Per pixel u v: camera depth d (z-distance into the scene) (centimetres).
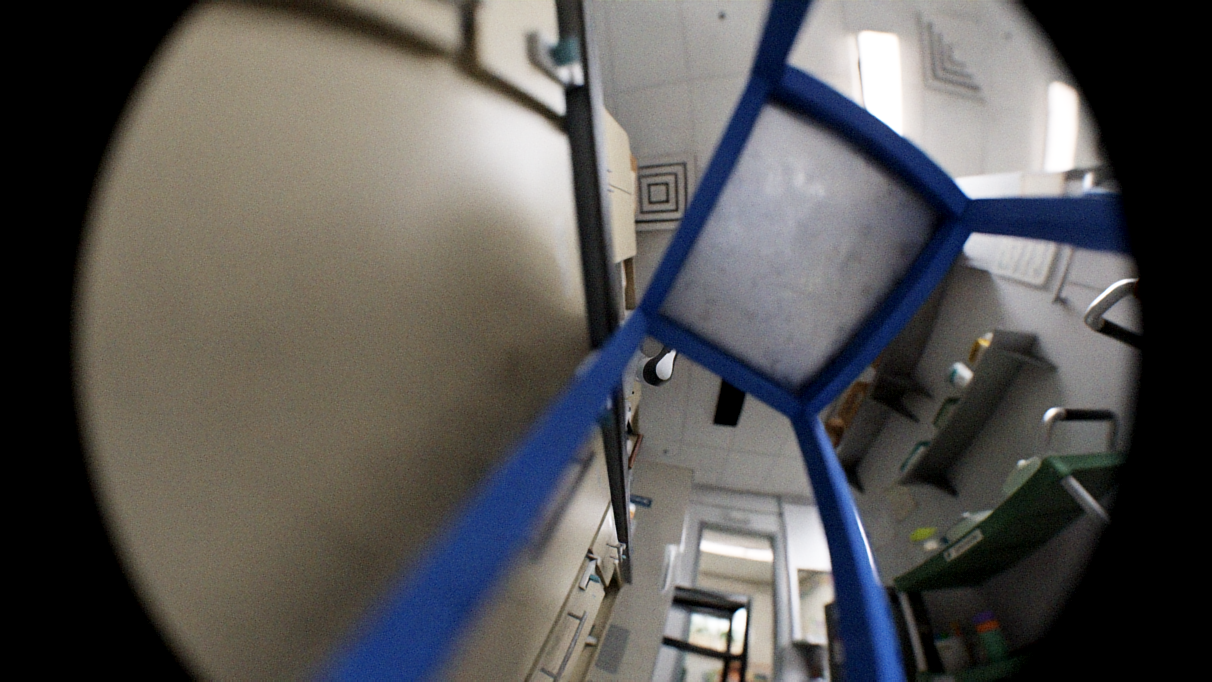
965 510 42.8
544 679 27.2
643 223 189.6
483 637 16.1
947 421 54.9
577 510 38.5
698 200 28.3
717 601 131.4
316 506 7.0
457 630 5.9
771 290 32.4
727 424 234.5
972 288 55.6
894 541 76.4
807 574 323.5
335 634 5.4
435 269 13.9
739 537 330.7
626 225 133.9
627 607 108.8
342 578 7.1
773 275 31.4
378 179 9.3
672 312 40.3
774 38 11.9
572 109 26.3
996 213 9.2
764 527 227.7
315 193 6.7
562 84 22.1
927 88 57.7
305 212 6.5
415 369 13.2
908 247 20.9
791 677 87.6
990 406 42.3
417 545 12.2
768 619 312.1
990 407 42.4
